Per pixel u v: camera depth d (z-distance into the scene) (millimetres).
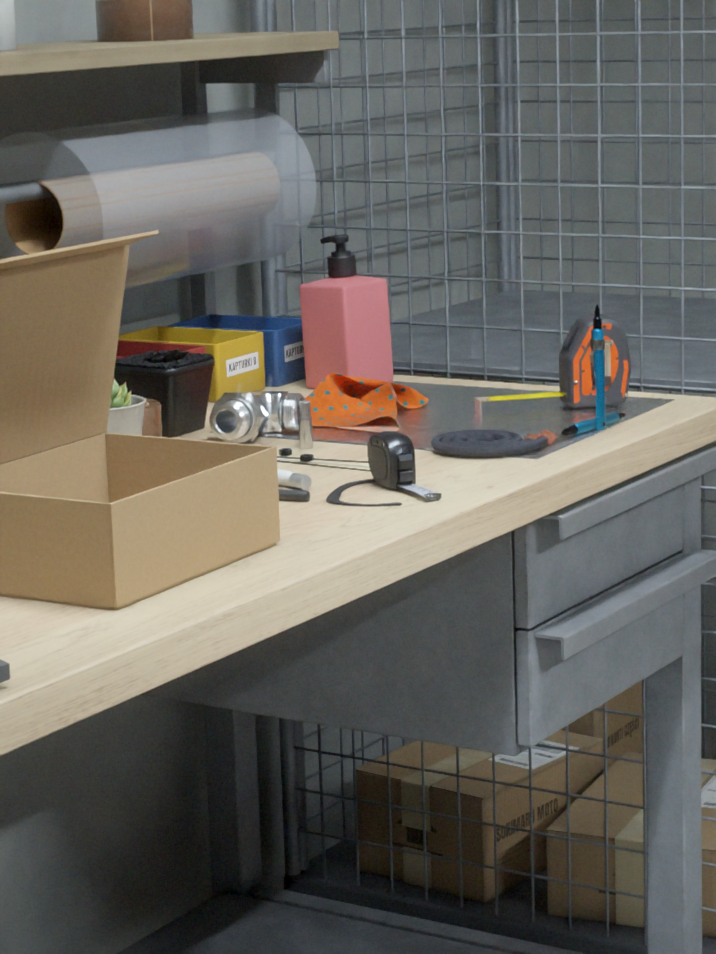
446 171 3522
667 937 2820
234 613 1902
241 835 3146
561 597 2461
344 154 3279
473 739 2468
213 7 3104
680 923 2807
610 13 4022
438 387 2863
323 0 3322
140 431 2374
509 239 3682
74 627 1850
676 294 4057
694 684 2769
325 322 2840
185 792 3199
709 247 4008
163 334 2951
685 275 4041
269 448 2073
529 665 2416
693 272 4032
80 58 2495
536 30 3855
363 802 3291
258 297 3247
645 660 2650
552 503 2358
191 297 3073
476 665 2448
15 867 2907
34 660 1763
